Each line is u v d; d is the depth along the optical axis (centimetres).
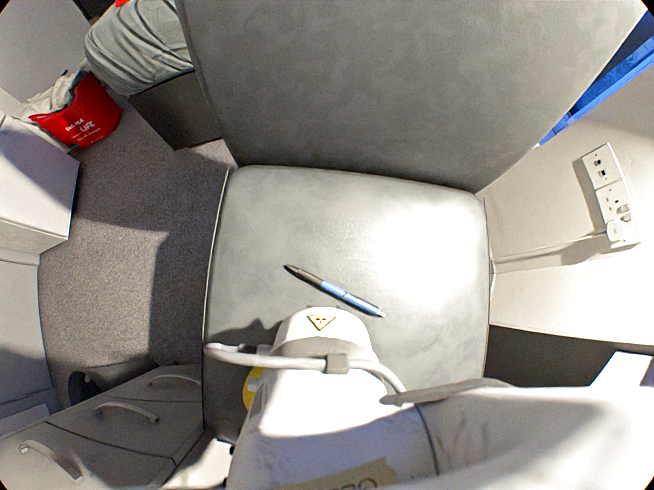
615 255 24.9
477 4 8.4
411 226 29.4
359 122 22.7
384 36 13.1
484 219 31.1
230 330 25.9
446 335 26.9
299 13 11.7
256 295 26.8
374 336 26.5
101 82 89.1
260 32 13.1
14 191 35.2
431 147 24.9
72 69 67.2
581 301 32.1
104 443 15.2
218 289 27.1
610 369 10.5
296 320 15.8
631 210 19.2
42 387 47.4
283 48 14.7
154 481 11.7
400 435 5.9
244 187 29.7
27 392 36.7
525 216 53.4
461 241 29.5
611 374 9.8
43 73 47.2
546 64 10.3
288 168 31.3
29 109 43.4
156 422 24.1
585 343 17.4
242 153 29.3
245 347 14.8
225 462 25.7
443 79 15.8
